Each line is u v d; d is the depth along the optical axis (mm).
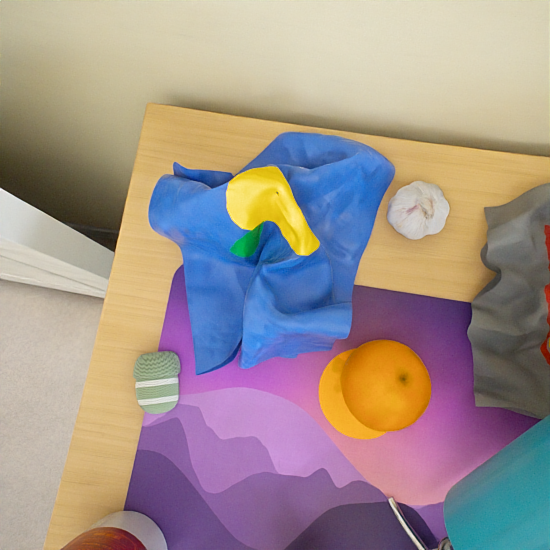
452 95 435
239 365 416
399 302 447
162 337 445
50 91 557
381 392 369
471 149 472
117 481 428
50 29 441
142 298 453
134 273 457
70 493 427
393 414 371
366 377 376
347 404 395
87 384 442
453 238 458
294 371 438
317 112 499
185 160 475
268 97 486
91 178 854
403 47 383
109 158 738
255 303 380
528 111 443
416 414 377
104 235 1314
